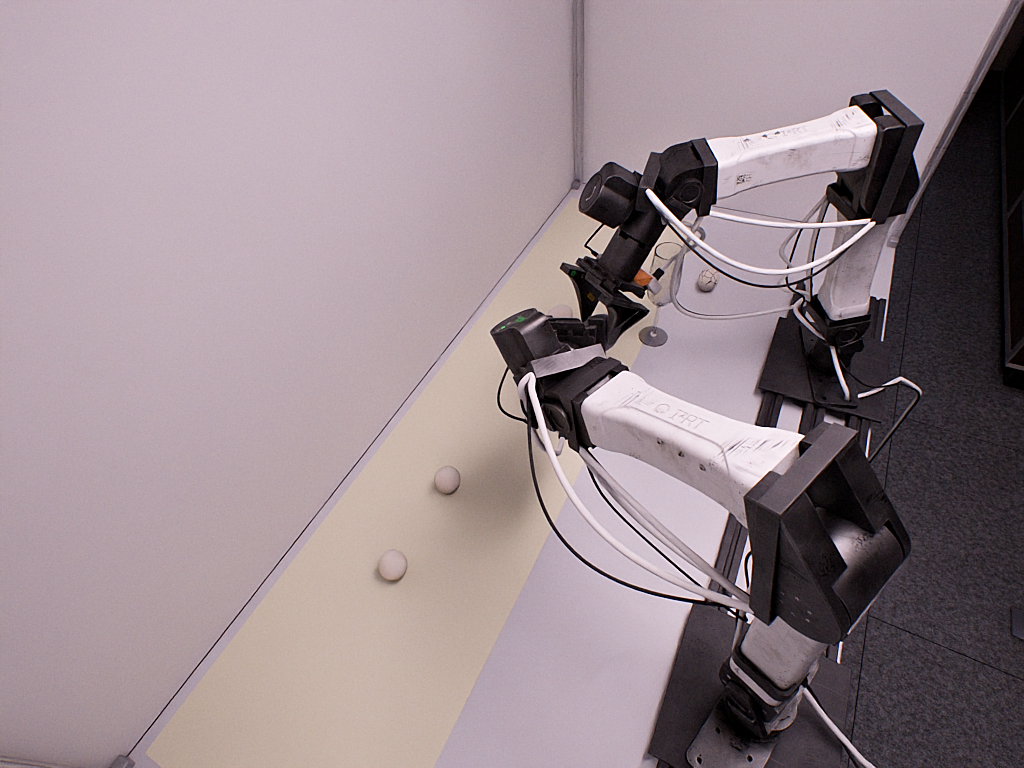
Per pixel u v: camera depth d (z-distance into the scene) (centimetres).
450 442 99.4
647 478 91.0
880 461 172.7
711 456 39.7
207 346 64.0
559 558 83.5
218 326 64.5
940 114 104.8
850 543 36.8
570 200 147.3
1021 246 201.3
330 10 65.1
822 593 34.3
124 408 57.4
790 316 107.8
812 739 63.1
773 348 102.0
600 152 143.5
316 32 64.3
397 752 69.1
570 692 71.7
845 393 90.8
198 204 57.9
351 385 90.4
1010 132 258.5
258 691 75.2
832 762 61.6
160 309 57.6
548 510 88.8
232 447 71.9
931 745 125.3
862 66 105.1
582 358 55.7
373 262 86.0
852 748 60.6
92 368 53.3
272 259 68.5
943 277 223.3
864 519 36.7
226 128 58.1
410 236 92.5
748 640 51.0
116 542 61.2
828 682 66.6
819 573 34.4
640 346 110.3
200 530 71.3
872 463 172.5
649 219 71.9
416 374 107.7
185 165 55.4
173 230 56.3
